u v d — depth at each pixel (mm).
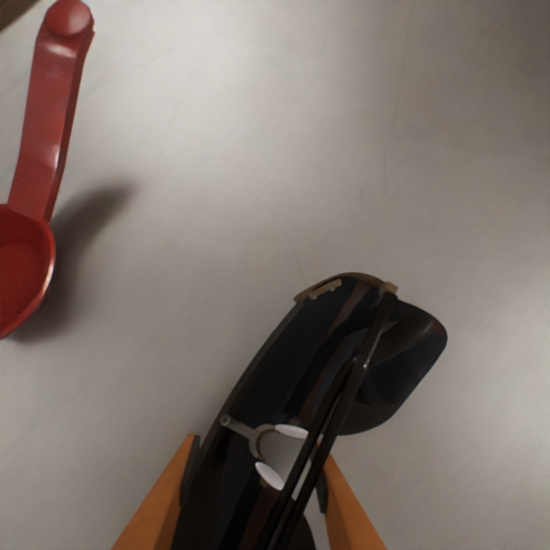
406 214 213
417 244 211
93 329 190
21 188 177
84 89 213
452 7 241
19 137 205
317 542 180
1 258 190
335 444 188
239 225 205
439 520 186
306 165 214
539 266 214
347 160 217
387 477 187
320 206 210
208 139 213
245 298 198
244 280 200
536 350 205
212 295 197
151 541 108
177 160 209
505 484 191
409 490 187
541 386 201
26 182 176
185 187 207
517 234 216
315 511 182
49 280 175
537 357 204
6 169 201
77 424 182
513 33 241
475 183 220
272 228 206
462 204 217
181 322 194
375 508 185
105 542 174
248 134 215
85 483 177
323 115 221
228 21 227
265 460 185
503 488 191
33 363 185
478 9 242
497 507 189
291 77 224
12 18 1157
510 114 230
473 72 234
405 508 186
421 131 224
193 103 216
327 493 144
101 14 222
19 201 178
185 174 208
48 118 167
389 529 183
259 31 228
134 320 192
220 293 198
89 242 198
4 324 182
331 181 214
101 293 193
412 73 230
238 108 218
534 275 212
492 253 213
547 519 189
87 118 210
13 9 1162
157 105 214
